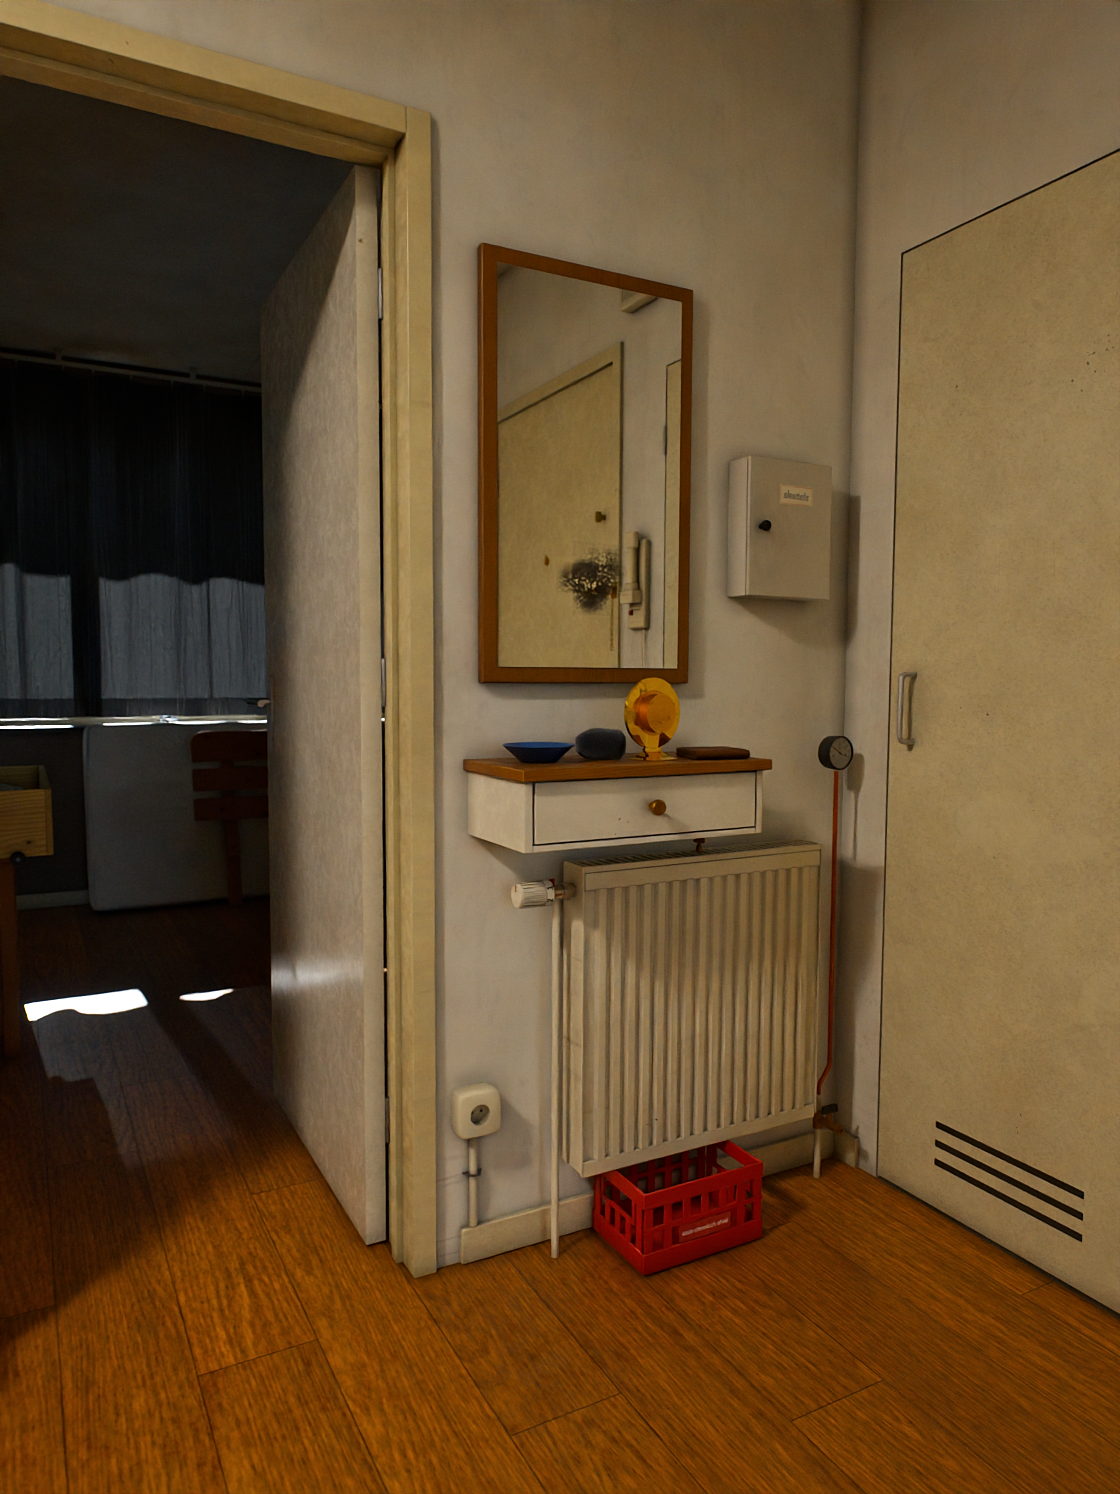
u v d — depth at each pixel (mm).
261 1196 2154
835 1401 1548
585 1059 1903
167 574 4954
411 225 1727
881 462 2168
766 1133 2259
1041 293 1822
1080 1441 1468
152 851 4800
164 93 1589
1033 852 1872
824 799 2276
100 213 3284
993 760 1942
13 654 4704
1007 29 1867
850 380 2231
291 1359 1638
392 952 1871
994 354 1913
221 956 4011
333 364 1972
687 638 2043
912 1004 2139
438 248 1765
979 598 1959
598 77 1890
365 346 1844
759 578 2059
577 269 1871
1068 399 1782
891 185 2121
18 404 4573
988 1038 1972
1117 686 1719
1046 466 1824
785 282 2129
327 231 1981
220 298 4015
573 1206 2010
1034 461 1845
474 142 1783
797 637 2207
